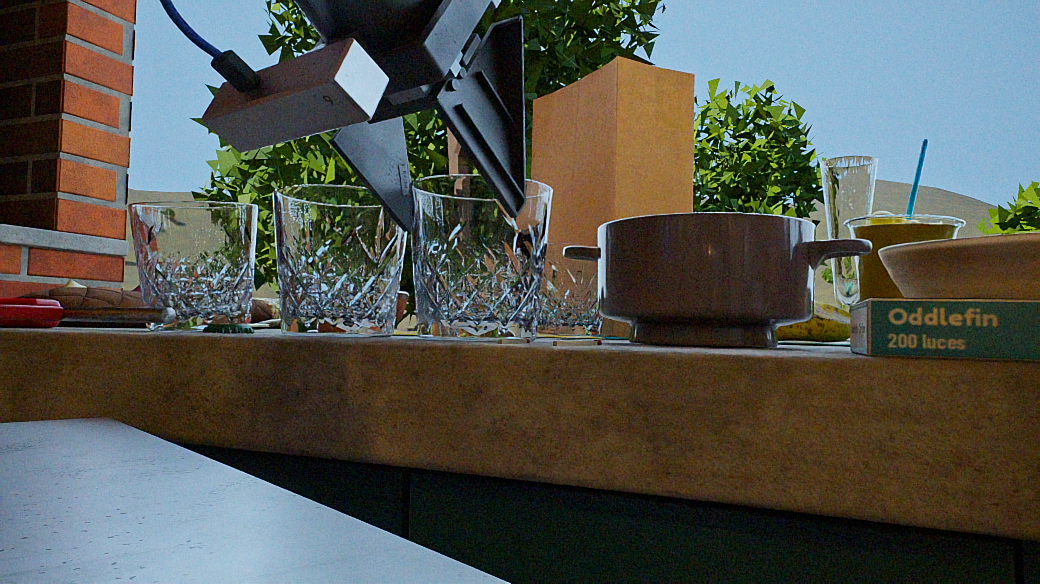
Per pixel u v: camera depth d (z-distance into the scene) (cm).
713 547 32.4
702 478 29.4
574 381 31.8
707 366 29.6
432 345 34.9
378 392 35.7
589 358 31.6
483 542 36.8
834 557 30.5
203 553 16.9
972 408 25.9
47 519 19.6
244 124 33.7
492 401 33.3
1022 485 25.3
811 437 27.9
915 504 26.5
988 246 35.6
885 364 27.2
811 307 41.2
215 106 34.2
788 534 31.2
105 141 139.4
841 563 30.3
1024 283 35.4
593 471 31.2
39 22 135.4
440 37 34.1
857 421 27.3
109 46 140.2
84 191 135.5
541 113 93.7
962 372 26.2
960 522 25.9
